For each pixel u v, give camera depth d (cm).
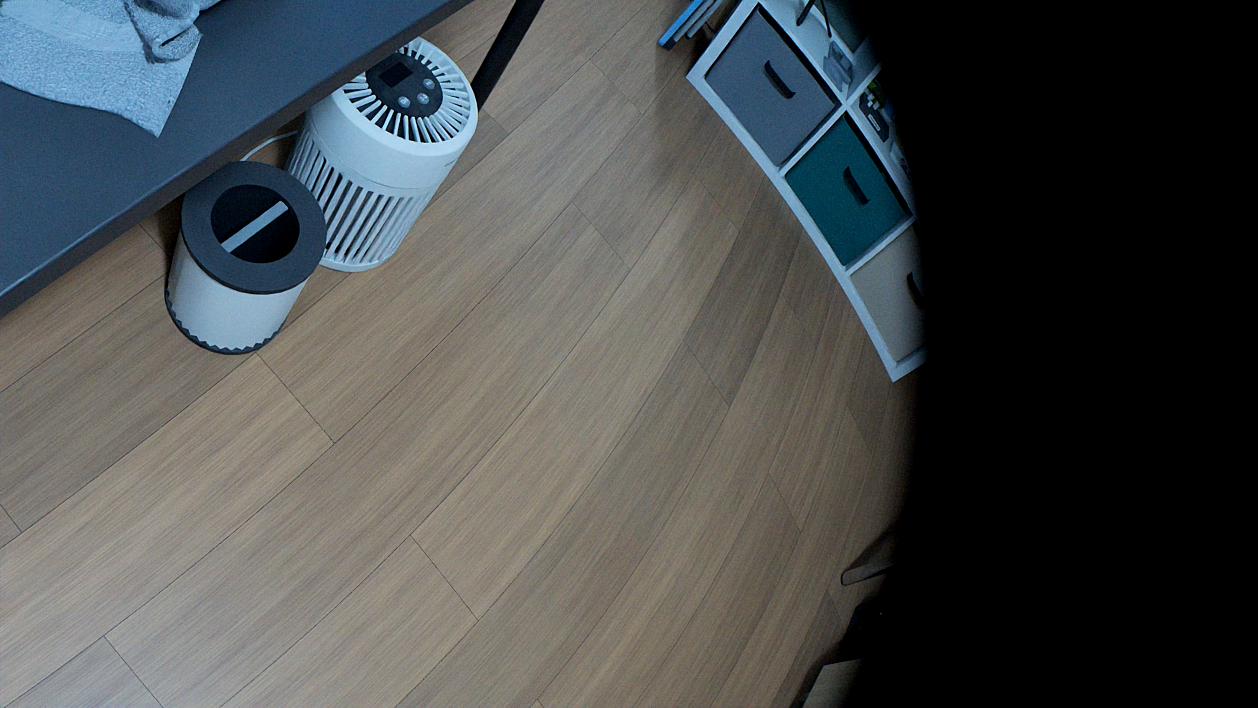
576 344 122.5
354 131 98.3
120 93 48.2
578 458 114.7
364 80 99.7
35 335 125.1
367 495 114.3
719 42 132.3
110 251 130.3
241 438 118.3
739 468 111.6
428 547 110.8
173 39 48.3
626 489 112.1
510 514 112.0
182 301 118.2
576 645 102.8
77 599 110.1
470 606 106.9
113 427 119.4
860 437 110.9
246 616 108.4
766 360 119.7
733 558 105.0
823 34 110.4
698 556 106.1
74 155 47.1
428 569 109.6
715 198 135.0
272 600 109.1
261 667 105.5
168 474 116.6
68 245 44.9
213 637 107.4
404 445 117.0
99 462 117.5
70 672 106.1
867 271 115.4
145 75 48.8
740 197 135.4
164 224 132.0
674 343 122.0
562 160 137.5
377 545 111.4
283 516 113.7
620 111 143.3
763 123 132.3
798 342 121.0
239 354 123.3
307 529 112.8
